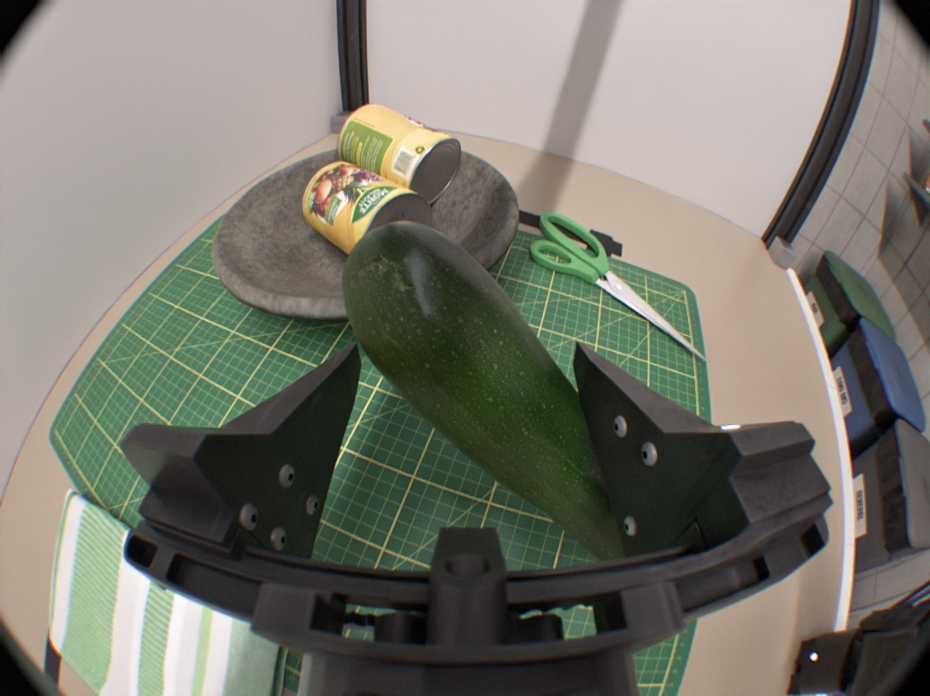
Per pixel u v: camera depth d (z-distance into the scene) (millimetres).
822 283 954
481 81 484
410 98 546
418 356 100
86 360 234
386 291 99
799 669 98
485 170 324
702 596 50
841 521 179
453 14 396
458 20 404
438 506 203
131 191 257
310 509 88
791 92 265
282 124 448
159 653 99
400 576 58
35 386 176
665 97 390
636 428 85
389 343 101
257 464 67
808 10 134
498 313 106
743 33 243
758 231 468
